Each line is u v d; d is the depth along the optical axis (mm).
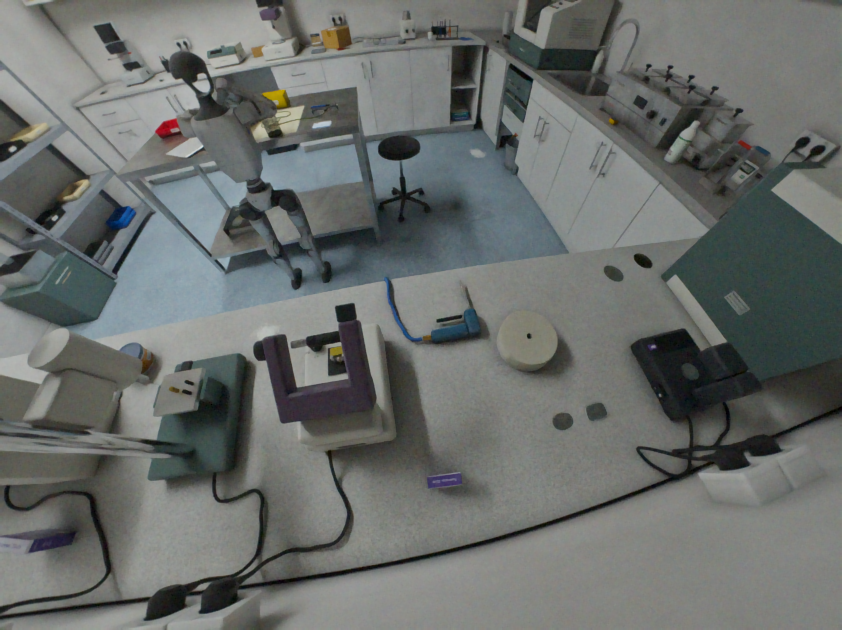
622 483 459
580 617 188
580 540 338
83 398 294
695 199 922
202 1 1946
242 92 975
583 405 538
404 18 2221
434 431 521
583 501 447
